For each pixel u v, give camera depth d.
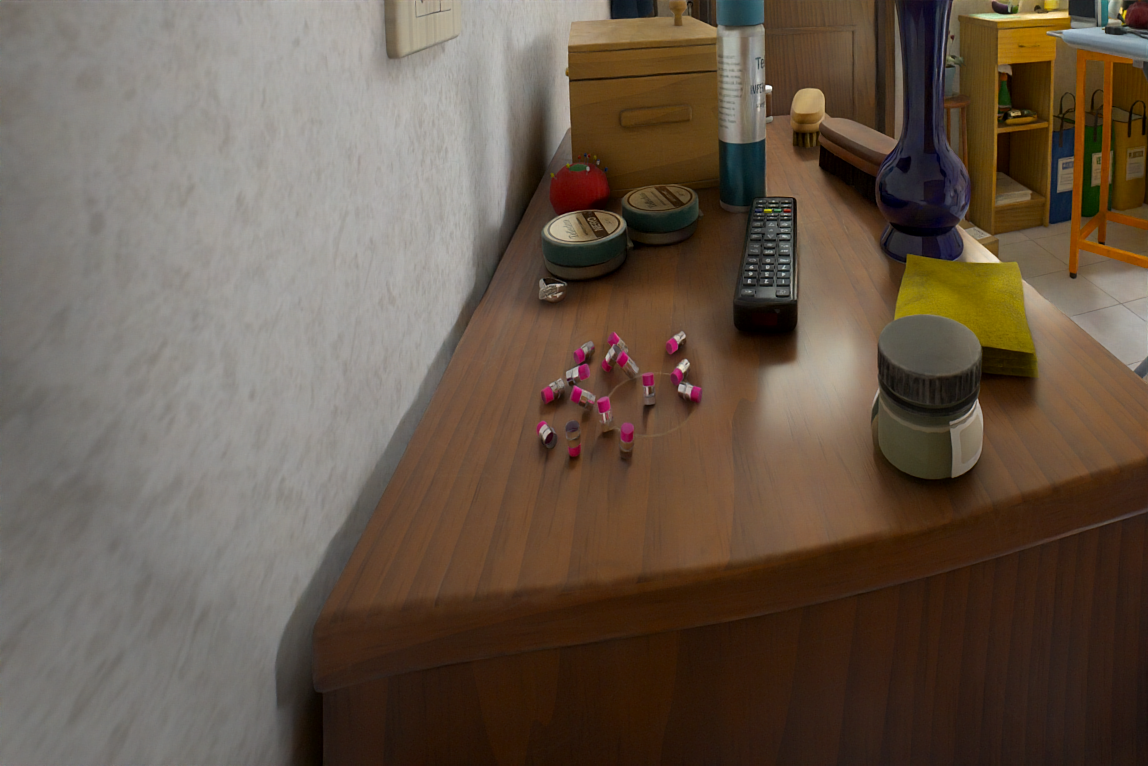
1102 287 2.239
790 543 0.242
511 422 0.312
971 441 0.267
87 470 0.141
